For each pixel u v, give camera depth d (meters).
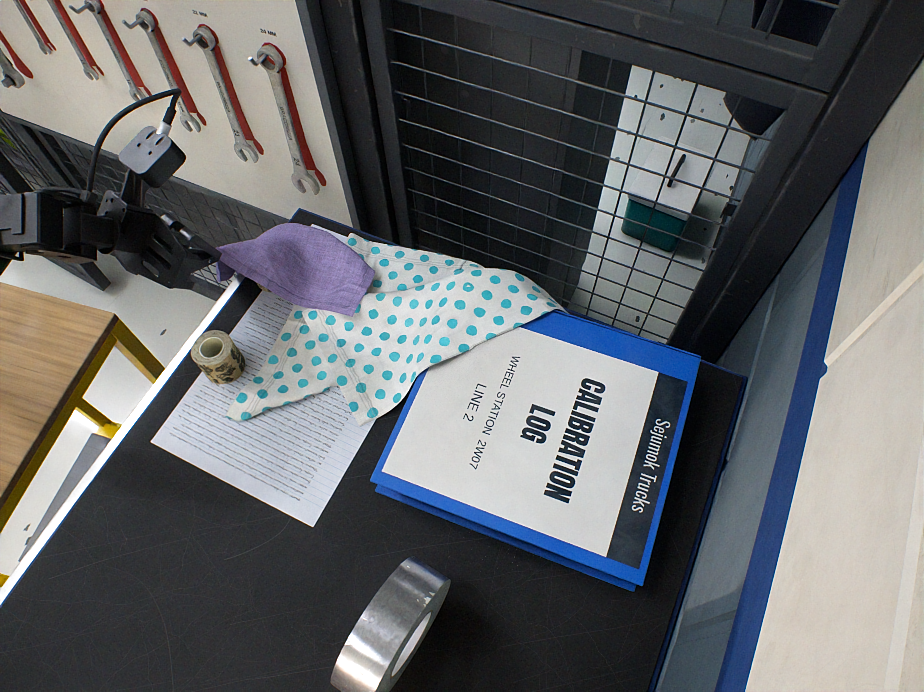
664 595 0.644
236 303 0.831
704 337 1.022
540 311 0.750
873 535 0.321
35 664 0.621
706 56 0.656
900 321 0.393
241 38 0.892
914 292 0.389
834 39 0.583
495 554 0.668
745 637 0.437
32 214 0.538
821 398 0.485
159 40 0.977
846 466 0.389
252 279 0.780
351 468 0.718
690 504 0.689
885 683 0.259
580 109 1.015
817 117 0.676
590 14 0.675
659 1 2.300
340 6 0.799
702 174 1.995
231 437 0.739
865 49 0.565
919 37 0.536
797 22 1.117
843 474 0.389
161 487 0.711
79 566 0.669
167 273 0.625
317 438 0.736
